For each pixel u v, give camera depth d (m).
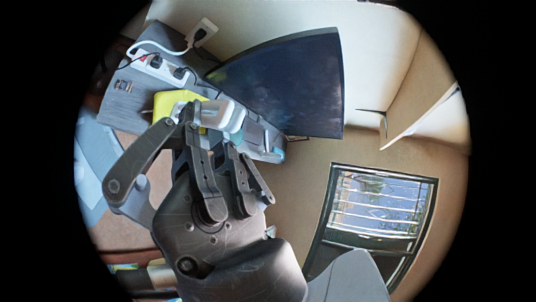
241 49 0.364
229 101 0.080
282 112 0.557
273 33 0.278
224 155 0.107
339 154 0.945
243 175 0.091
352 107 0.616
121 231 0.333
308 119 0.575
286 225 1.077
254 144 0.717
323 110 0.449
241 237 0.064
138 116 0.218
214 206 0.052
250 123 0.625
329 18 0.177
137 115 0.214
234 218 0.068
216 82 0.363
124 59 0.106
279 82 0.335
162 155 0.675
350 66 0.338
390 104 0.434
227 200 0.072
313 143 1.068
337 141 0.965
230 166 0.090
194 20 0.191
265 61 0.252
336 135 0.704
